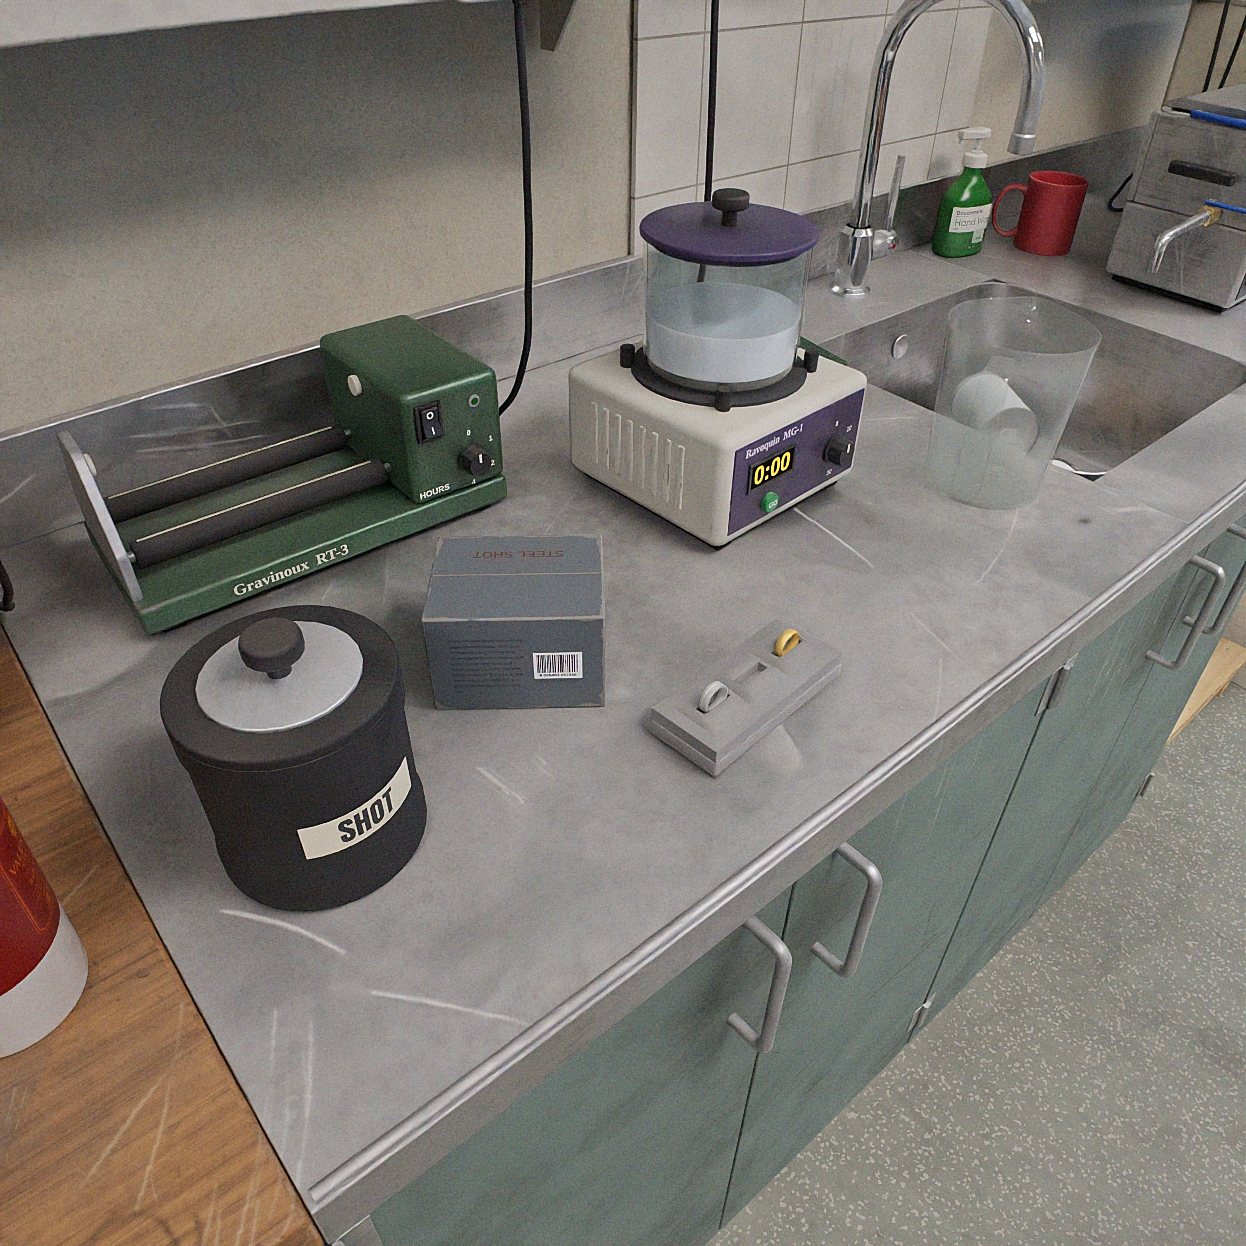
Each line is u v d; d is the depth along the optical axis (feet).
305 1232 1.275
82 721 1.982
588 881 1.691
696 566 2.435
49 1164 1.300
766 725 1.947
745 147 3.494
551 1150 1.984
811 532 2.561
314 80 2.450
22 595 2.317
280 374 2.738
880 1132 4.168
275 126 2.445
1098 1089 4.310
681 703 1.929
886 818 2.331
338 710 1.466
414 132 2.696
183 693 1.491
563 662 1.946
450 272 3.001
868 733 1.981
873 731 1.986
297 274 2.683
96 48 2.104
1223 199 3.665
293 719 1.439
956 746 2.086
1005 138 4.606
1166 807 5.623
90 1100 1.373
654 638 2.212
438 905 1.649
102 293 2.374
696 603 2.316
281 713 1.448
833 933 2.525
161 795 1.830
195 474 2.392
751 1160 3.274
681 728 1.892
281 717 1.442
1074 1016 4.593
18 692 2.048
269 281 2.641
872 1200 3.948
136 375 2.530
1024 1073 4.373
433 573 1.985
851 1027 3.233
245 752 1.396
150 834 1.757
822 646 2.082
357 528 2.380
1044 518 2.630
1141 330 3.750
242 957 1.564
